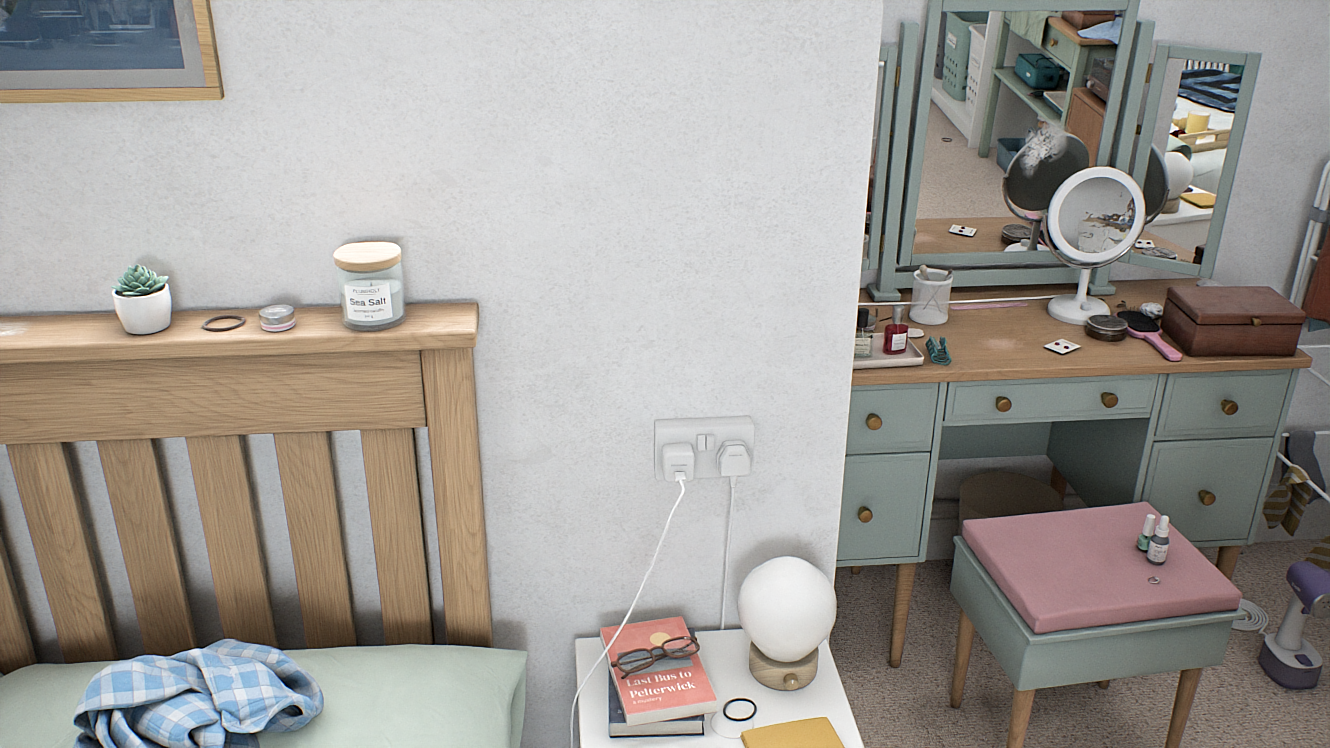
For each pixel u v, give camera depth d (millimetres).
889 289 2626
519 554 1806
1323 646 2747
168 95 1441
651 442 1744
